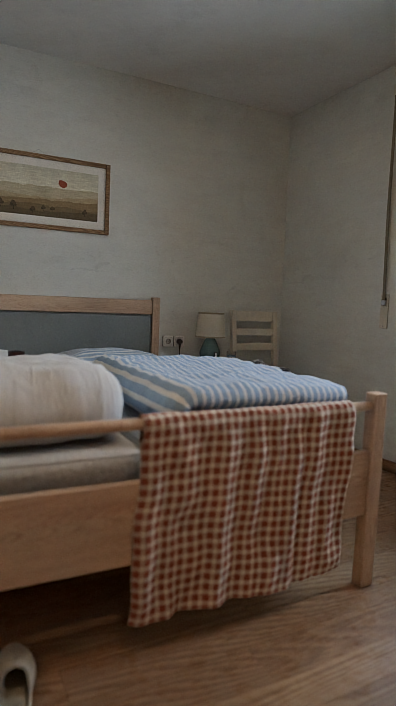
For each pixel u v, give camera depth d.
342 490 1.650
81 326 3.250
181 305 3.638
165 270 3.553
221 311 3.797
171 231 3.545
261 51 2.919
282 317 4.037
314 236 3.680
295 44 2.821
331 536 1.660
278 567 1.534
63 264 3.222
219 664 1.341
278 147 3.887
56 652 1.359
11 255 3.071
